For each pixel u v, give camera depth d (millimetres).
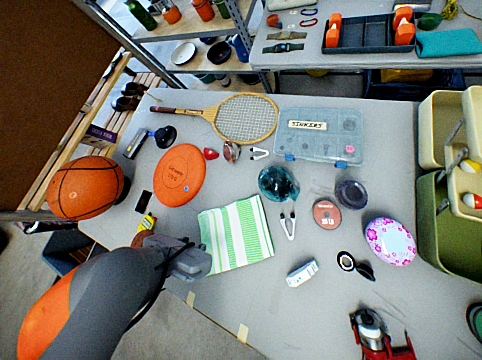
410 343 393
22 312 1599
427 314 413
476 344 376
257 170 683
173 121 937
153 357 1150
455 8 664
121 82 2642
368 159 578
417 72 1242
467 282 413
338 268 495
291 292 506
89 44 897
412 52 674
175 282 616
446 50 611
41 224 847
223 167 735
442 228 459
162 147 871
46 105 782
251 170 691
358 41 767
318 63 795
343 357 428
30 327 273
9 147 702
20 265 1831
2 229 2156
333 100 698
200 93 956
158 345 1168
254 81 1589
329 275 495
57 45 795
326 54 796
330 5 910
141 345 1199
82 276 306
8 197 711
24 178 744
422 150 498
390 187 530
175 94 1020
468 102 373
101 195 686
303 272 467
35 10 729
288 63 848
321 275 501
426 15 690
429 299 421
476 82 1189
